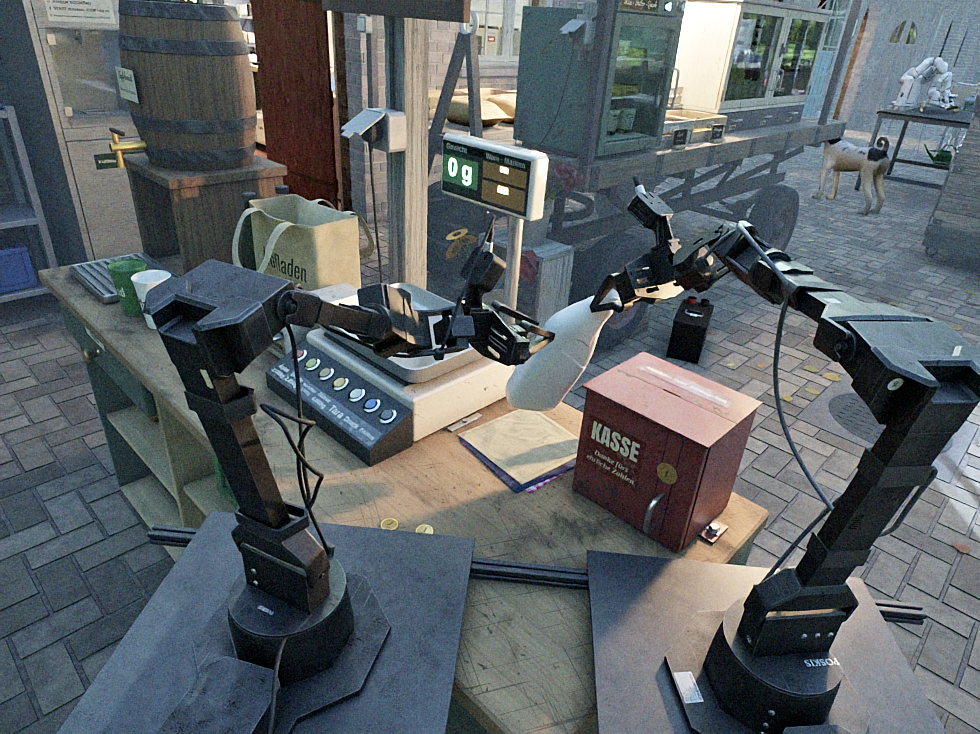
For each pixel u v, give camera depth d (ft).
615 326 10.983
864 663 2.492
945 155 31.039
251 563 2.231
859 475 1.759
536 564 2.857
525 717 2.299
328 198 17.516
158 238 5.936
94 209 10.120
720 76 11.426
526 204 3.618
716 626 2.564
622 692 2.315
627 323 11.210
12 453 7.727
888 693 2.383
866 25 38.933
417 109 4.561
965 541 7.456
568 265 9.036
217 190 5.266
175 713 1.962
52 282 5.353
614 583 2.764
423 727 2.154
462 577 2.737
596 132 8.400
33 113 9.901
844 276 15.581
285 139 18.009
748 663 2.147
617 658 2.438
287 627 2.151
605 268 10.034
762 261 2.243
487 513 3.226
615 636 2.525
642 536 3.154
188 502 5.235
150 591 6.080
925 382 1.490
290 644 2.145
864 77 40.346
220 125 5.101
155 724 2.104
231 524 2.922
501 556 2.976
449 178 3.989
